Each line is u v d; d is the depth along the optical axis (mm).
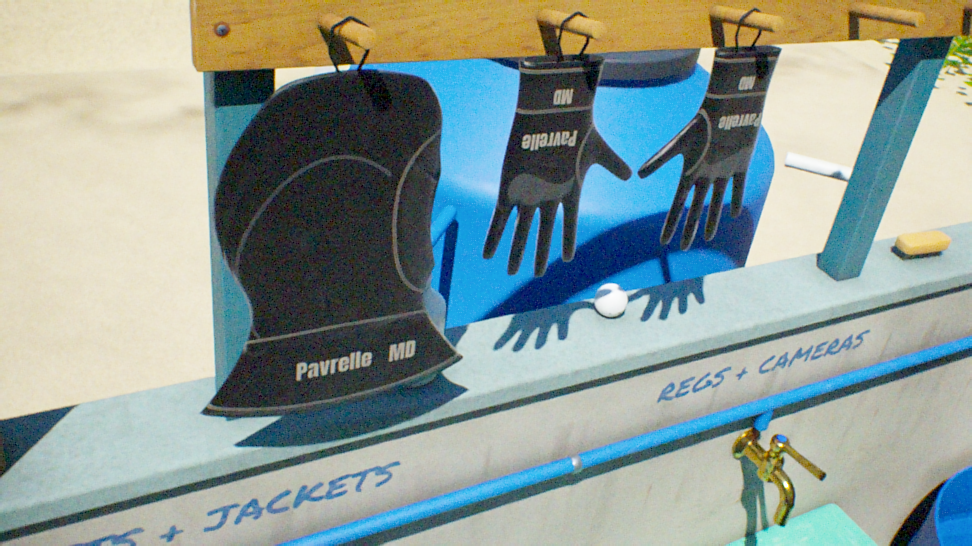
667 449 1339
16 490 835
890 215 4420
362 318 858
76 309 2903
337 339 857
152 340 2835
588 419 1204
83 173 3598
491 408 1096
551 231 926
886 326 1472
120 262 3147
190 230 3378
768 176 1572
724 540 1582
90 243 3213
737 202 1048
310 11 746
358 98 741
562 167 884
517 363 1103
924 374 1632
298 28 748
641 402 1244
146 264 3160
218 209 733
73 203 3408
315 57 768
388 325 879
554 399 1147
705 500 1475
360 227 804
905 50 1225
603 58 845
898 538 1990
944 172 4983
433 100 780
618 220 1364
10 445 877
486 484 1142
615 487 1322
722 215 1454
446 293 1451
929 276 1448
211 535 977
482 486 1138
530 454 1181
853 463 1679
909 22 997
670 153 952
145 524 924
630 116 1438
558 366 1111
